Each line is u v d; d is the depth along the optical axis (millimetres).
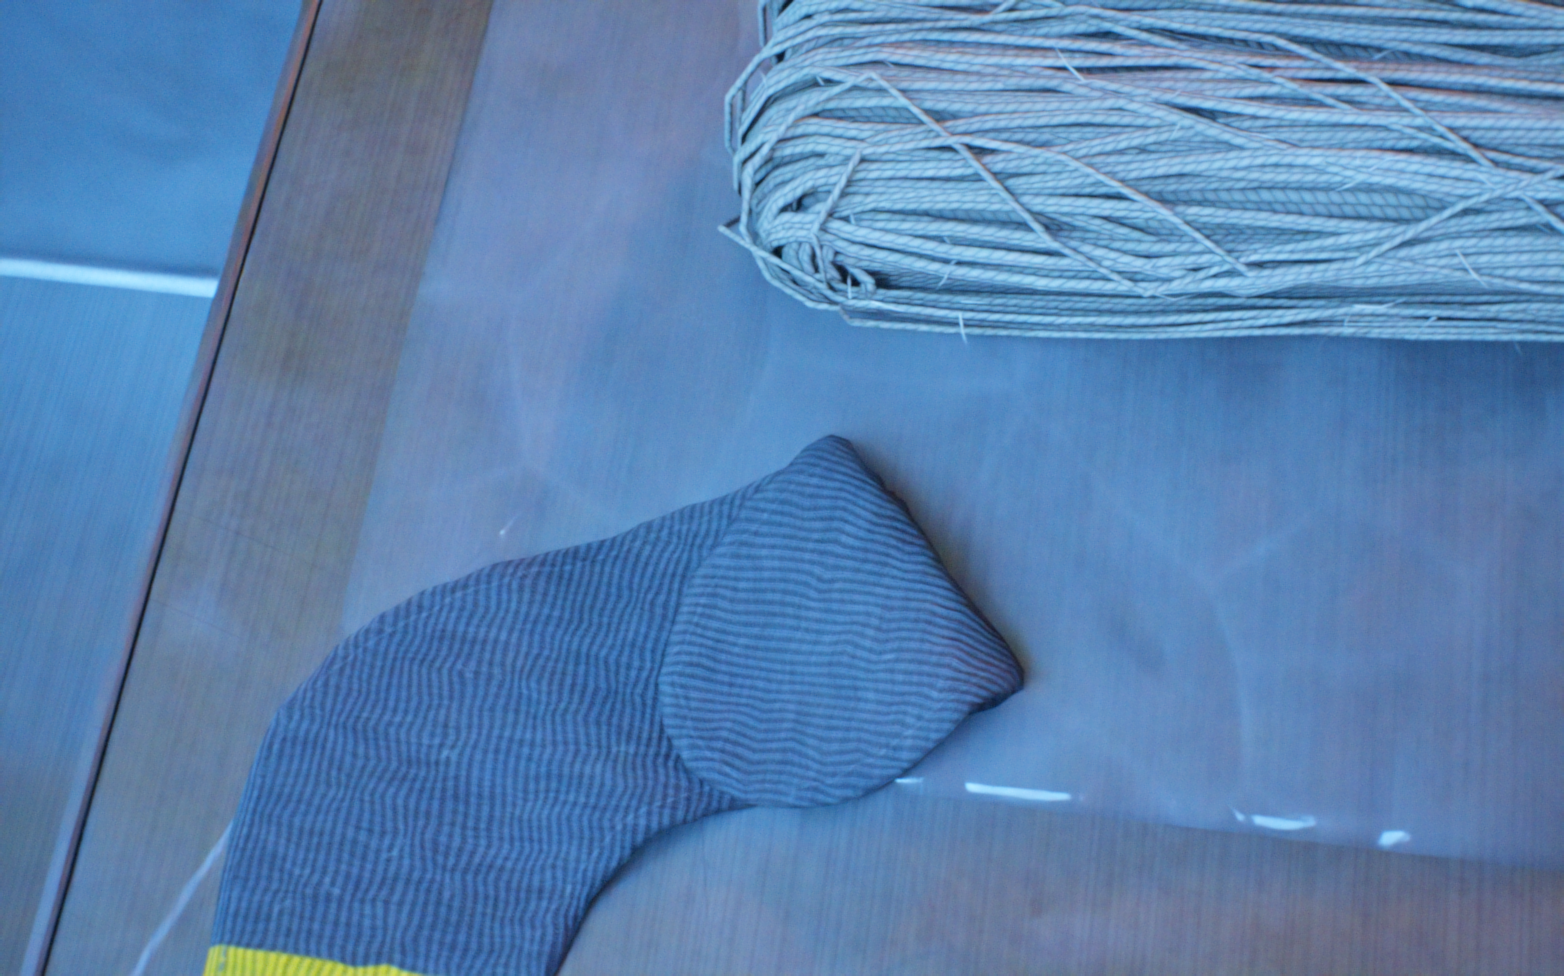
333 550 571
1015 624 559
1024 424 582
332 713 548
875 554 548
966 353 591
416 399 589
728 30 637
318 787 540
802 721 539
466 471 580
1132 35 568
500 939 524
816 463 559
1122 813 538
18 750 816
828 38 580
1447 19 571
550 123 624
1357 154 546
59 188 868
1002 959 523
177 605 566
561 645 553
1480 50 570
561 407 587
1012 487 574
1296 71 557
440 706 548
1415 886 528
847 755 533
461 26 639
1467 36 564
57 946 529
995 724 548
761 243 576
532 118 625
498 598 559
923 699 531
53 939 534
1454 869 530
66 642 834
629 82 630
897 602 542
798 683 542
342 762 543
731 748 538
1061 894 530
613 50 635
